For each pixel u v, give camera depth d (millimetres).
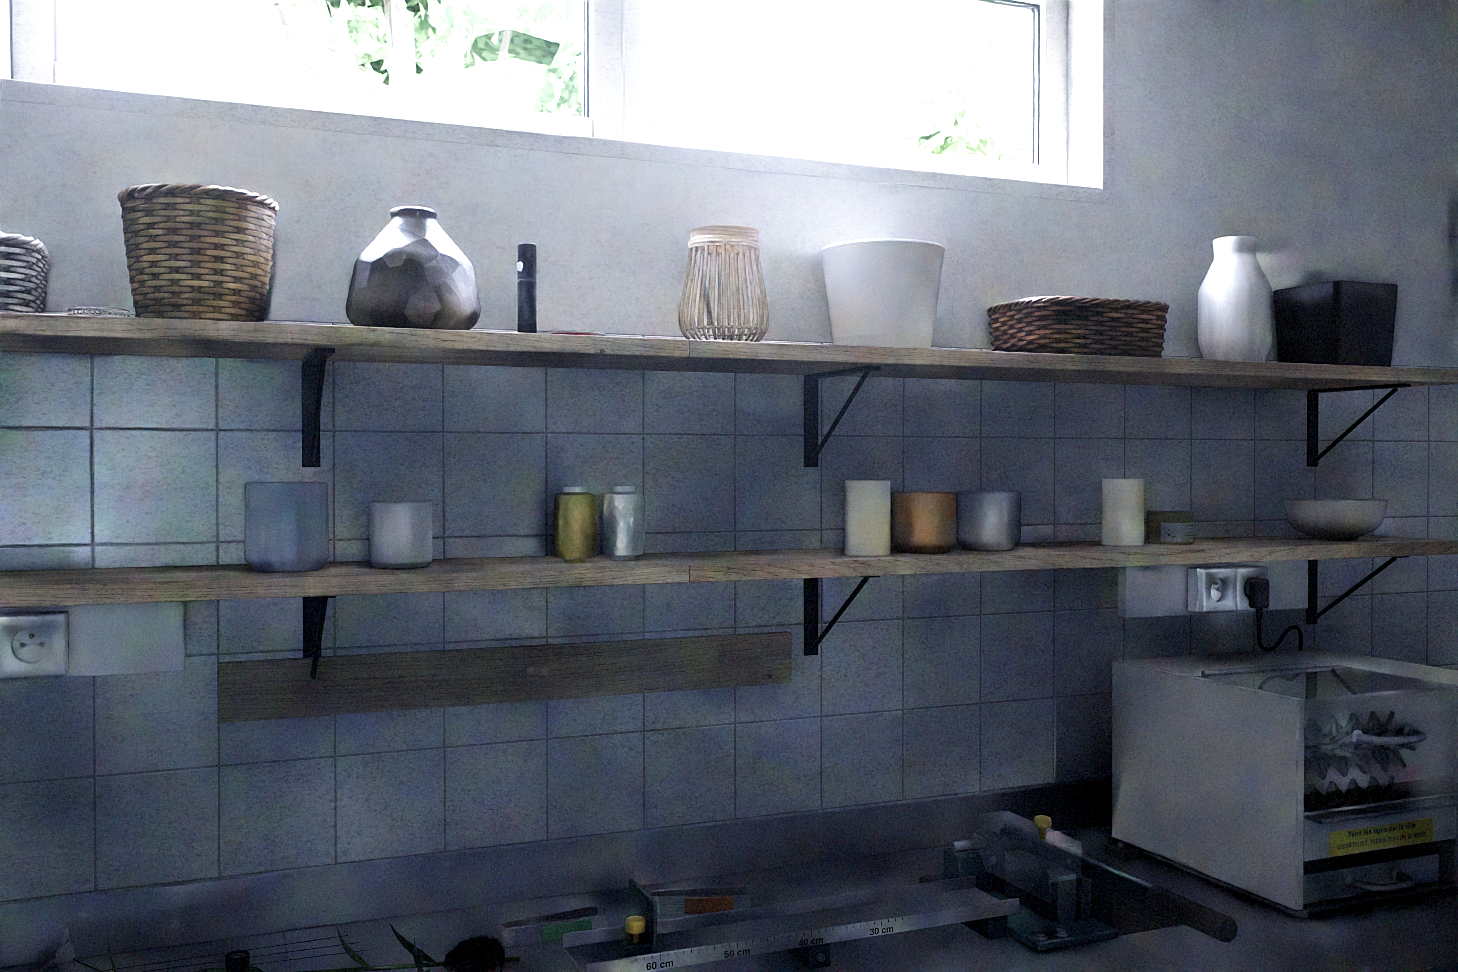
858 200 2101
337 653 1798
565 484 1919
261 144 1755
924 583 2154
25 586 1433
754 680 2020
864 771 2116
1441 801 1865
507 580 1637
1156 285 2333
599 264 1937
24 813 1654
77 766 1676
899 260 1887
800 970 1628
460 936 1746
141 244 1537
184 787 1725
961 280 2177
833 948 1702
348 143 1798
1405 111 2561
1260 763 1848
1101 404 2287
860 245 1892
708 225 2003
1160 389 2336
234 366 1742
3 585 1435
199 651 1730
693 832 1989
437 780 1853
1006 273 2211
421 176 1836
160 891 1704
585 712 1935
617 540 1802
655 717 1977
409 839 1839
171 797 1720
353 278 1661
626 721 1959
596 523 1776
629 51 2050
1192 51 2357
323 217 1786
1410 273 2572
